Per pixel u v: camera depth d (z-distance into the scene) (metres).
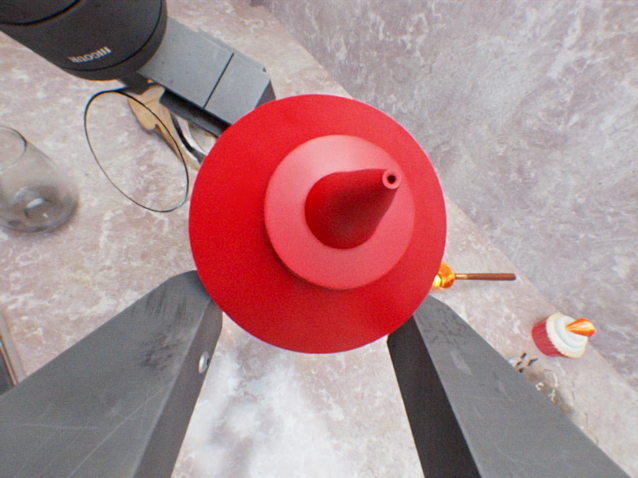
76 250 0.426
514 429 0.071
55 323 0.380
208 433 0.362
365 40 0.629
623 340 0.501
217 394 0.383
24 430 0.056
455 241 0.588
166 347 0.076
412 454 0.400
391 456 0.394
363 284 0.070
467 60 0.497
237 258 0.081
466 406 0.074
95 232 0.443
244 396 0.389
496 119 0.502
